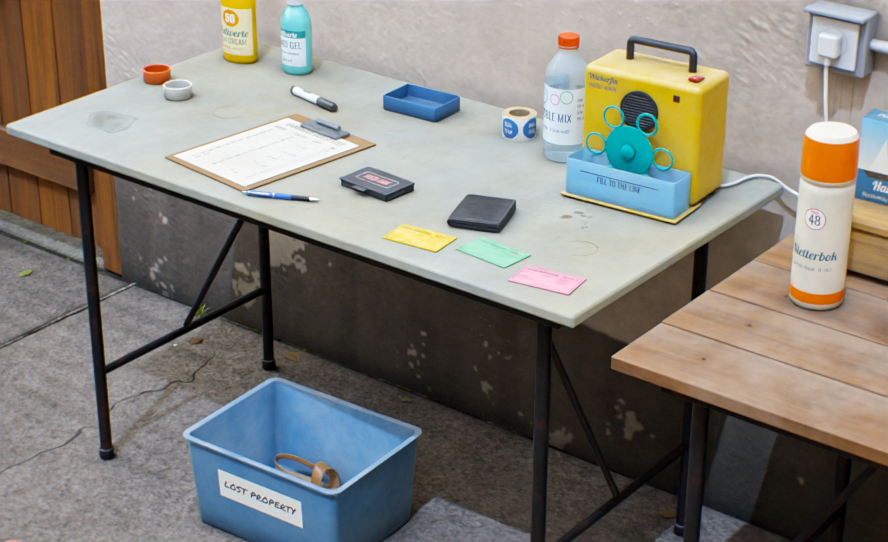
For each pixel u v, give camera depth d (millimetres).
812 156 2739
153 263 4531
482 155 3400
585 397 3808
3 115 4719
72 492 3727
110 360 4230
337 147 3417
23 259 4711
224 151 3397
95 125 3527
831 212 2762
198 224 4375
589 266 2976
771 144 3323
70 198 4666
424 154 3403
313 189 3254
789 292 2871
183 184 3273
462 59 3700
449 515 3658
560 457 3857
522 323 3845
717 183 3225
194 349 4279
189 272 4457
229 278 4374
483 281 2925
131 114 3581
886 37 3111
